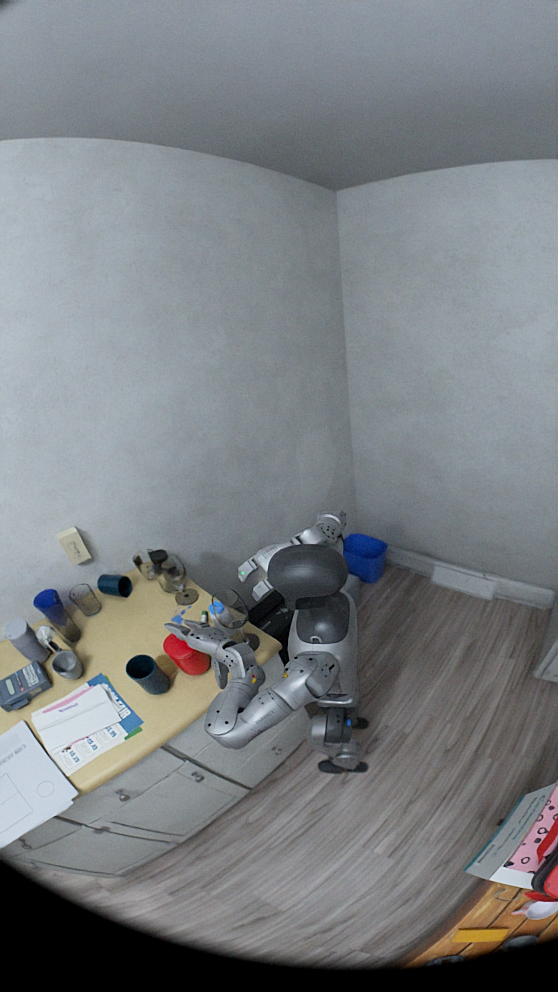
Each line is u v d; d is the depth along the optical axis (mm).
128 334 913
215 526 1326
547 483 1504
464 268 1377
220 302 1174
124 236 806
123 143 662
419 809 695
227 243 1128
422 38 375
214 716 403
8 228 500
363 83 586
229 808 668
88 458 866
